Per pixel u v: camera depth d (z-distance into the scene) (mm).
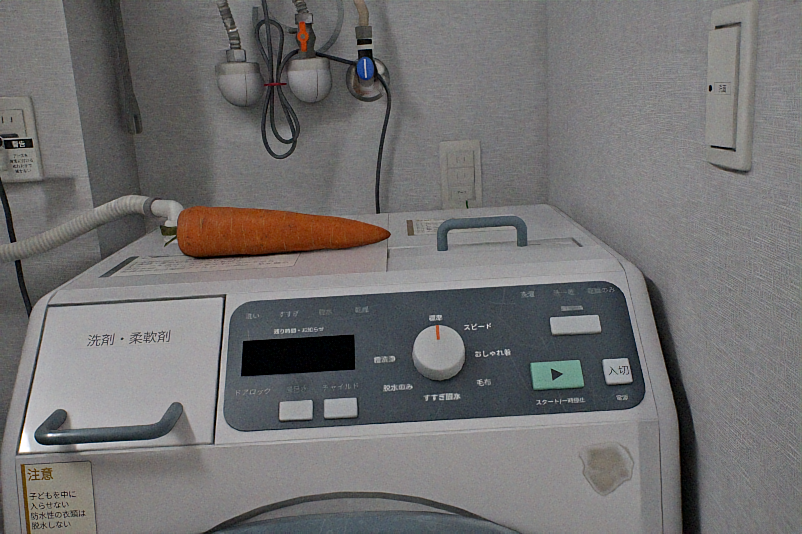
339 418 693
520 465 687
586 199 1078
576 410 691
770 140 538
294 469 687
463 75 1307
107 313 757
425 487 688
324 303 754
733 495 636
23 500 687
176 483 687
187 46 1290
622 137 889
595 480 688
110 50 1239
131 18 1278
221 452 685
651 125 786
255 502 688
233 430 692
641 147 823
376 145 1332
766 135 544
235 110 1315
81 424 699
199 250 884
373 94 1302
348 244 900
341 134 1327
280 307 753
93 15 1176
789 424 535
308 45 1236
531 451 686
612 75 915
